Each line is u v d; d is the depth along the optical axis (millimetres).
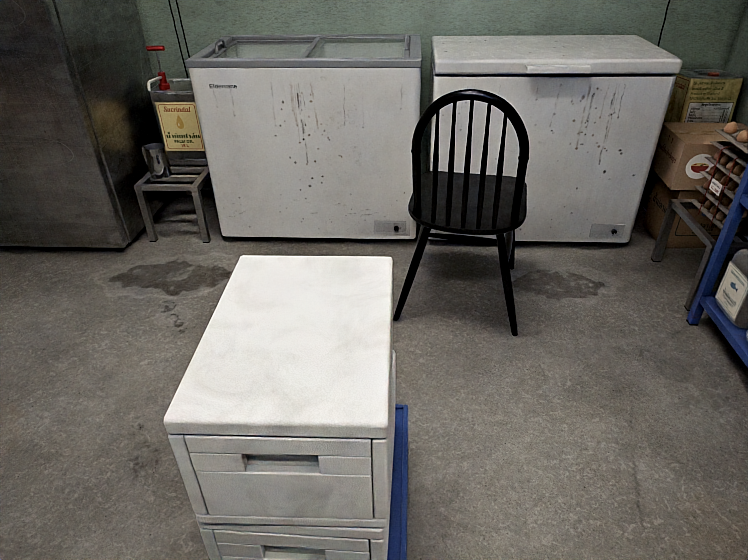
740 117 2519
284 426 803
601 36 2457
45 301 2265
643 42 2330
